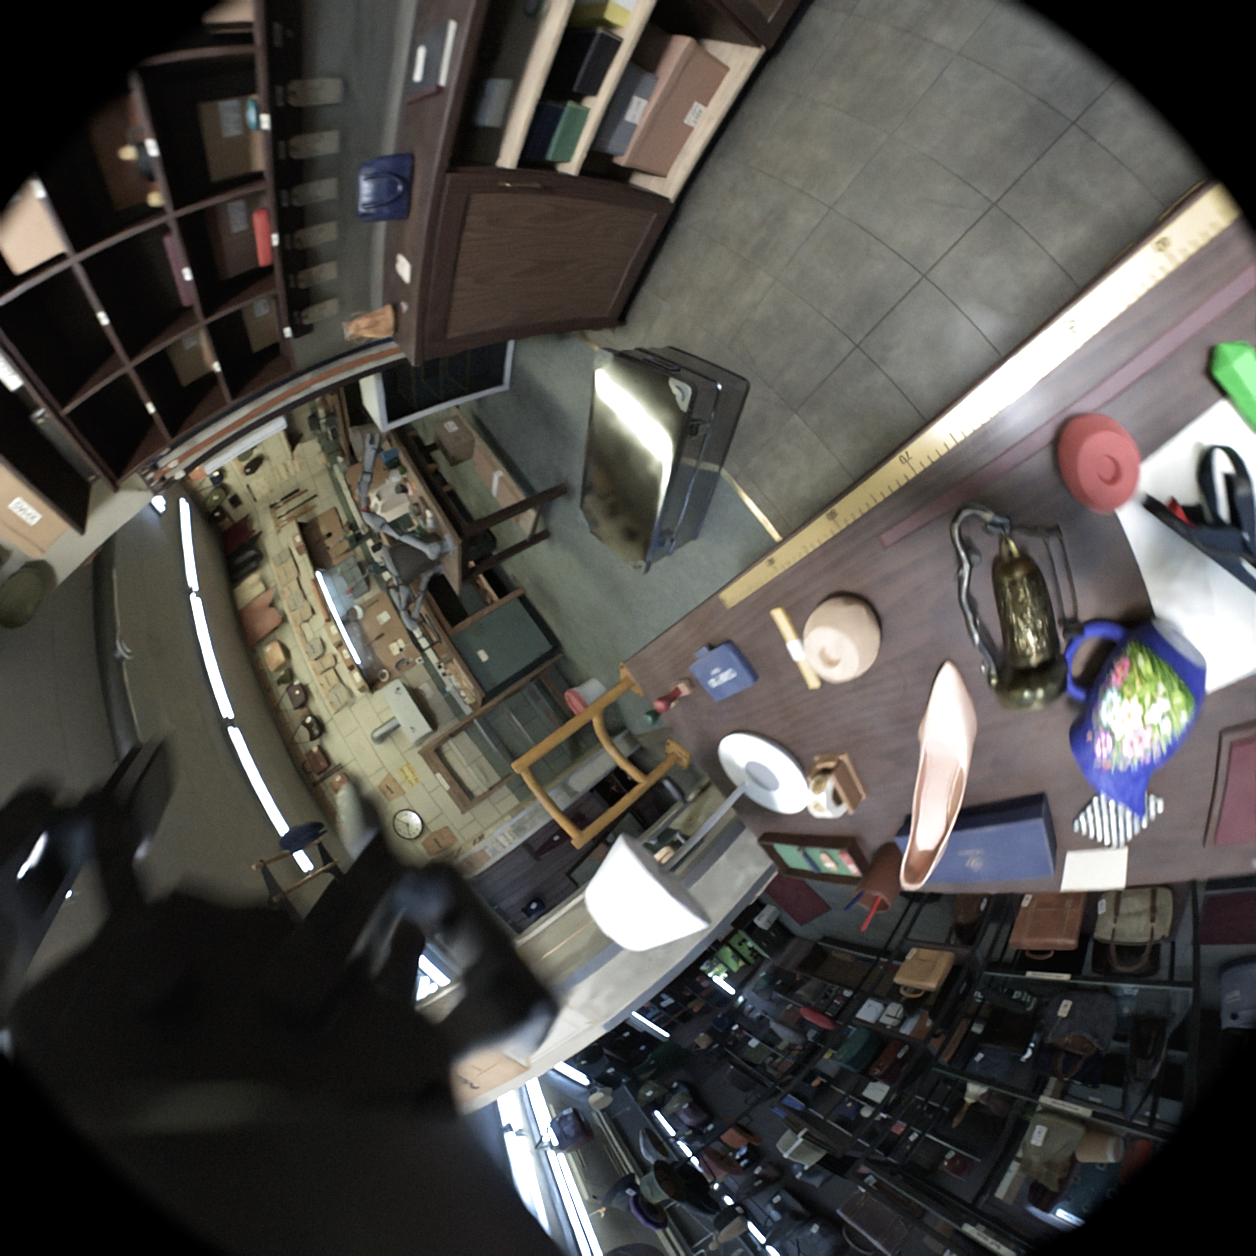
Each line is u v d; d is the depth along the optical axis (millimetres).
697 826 1005
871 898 445
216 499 2533
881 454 944
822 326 826
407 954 1410
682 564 1915
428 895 85
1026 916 664
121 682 676
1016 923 684
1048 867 200
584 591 2794
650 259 1026
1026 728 241
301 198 294
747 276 864
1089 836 175
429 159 321
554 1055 520
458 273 682
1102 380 76
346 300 735
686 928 418
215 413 539
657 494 1294
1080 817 182
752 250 782
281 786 2263
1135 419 67
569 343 1584
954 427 199
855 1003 2007
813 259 685
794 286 791
